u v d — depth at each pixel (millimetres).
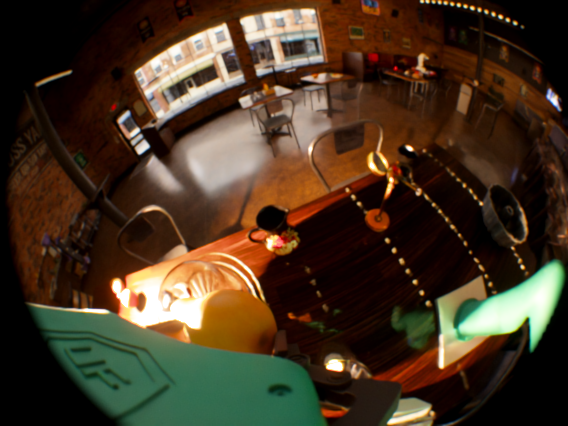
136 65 2330
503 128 1784
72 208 1764
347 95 2435
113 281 373
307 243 455
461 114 2435
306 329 303
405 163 407
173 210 2093
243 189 2029
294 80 4881
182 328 78
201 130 4180
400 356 194
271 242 394
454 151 1691
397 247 380
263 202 1818
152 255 1611
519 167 960
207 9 2172
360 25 3659
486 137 1718
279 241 383
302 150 2310
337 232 457
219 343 61
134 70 2408
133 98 2973
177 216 1985
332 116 2893
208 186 2249
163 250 1637
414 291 290
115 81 2191
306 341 282
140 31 1605
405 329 237
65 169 652
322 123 2759
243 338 67
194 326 67
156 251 1644
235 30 3034
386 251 383
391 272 343
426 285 286
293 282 390
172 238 1739
